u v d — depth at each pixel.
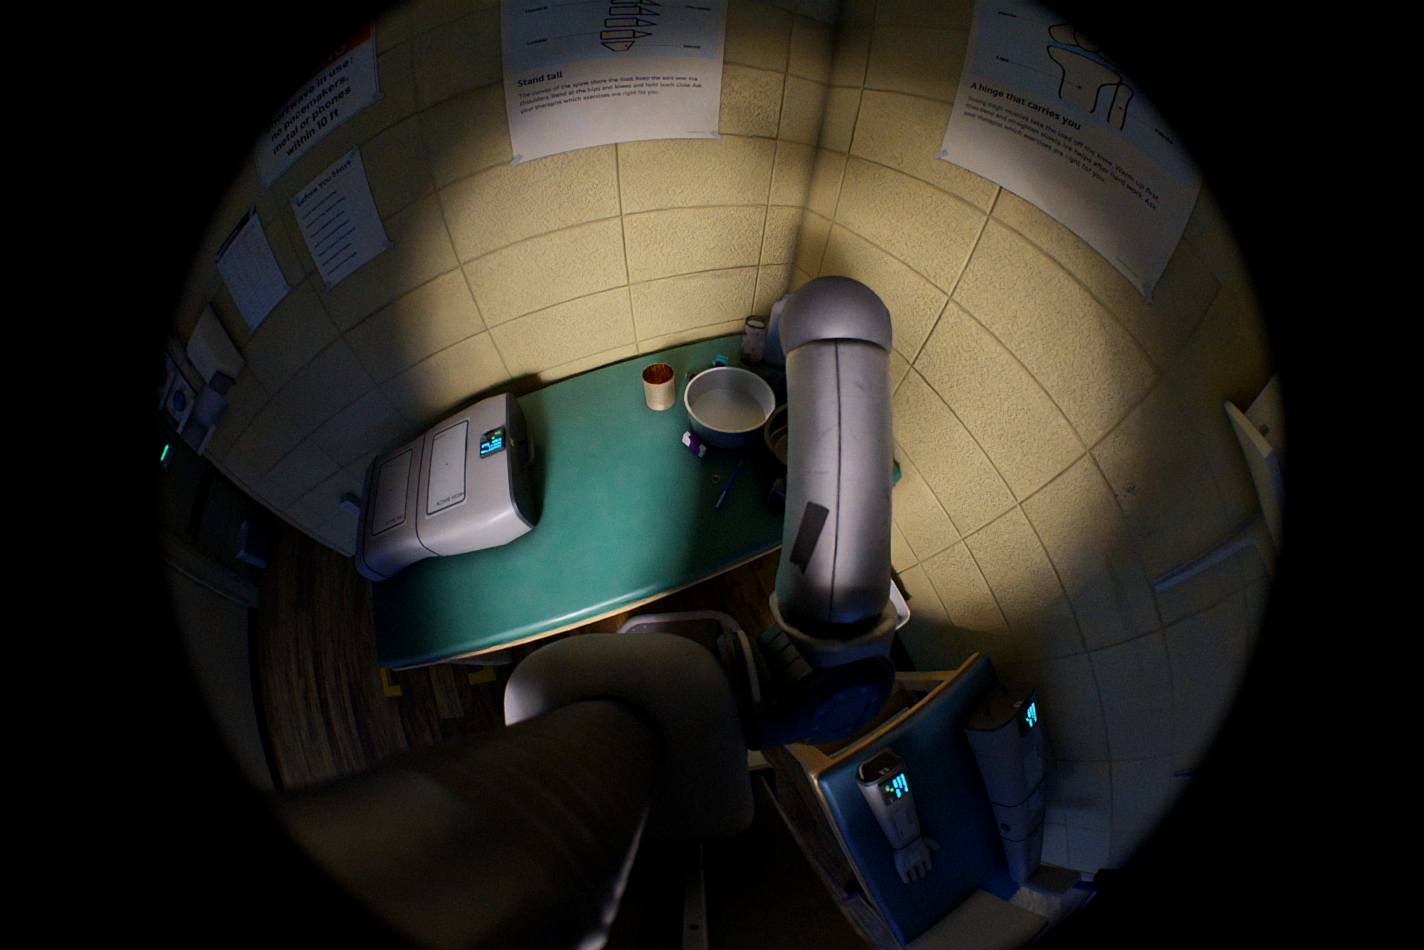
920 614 0.863
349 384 0.489
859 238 0.631
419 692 0.768
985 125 0.199
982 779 0.341
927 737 0.432
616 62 0.260
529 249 0.561
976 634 0.638
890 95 0.300
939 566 0.752
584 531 0.638
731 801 0.125
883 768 0.374
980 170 0.274
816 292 0.194
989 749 0.328
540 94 0.265
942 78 0.182
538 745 0.060
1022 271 0.321
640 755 0.101
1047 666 0.401
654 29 0.206
